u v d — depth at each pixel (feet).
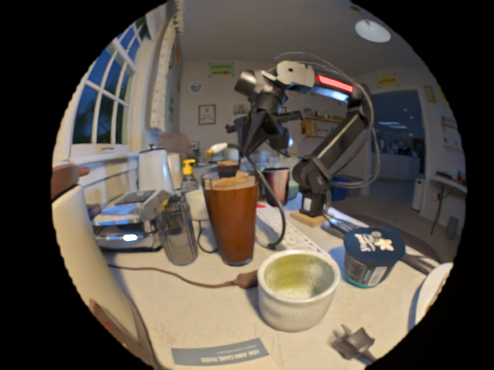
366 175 9.612
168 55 2.549
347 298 0.536
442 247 2.561
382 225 5.592
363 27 2.109
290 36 5.073
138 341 0.185
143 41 1.750
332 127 9.859
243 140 0.940
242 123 0.949
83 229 0.210
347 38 4.196
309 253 0.581
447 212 3.526
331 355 0.272
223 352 0.321
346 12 2.157
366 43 3.974
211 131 8.137
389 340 0.195
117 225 0.735
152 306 0.482
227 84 7.769
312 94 9.285
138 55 1.873
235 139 8.606
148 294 0.548
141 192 1.067
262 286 0.425
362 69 6.944
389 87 6.055
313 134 9.262
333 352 0.283
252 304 0.582
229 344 0.361
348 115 1.323
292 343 0.370
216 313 0.523
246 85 1.026
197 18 3.133
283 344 0.371
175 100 6.034
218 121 8.126
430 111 3.760
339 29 3.669
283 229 0.867
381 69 5.958
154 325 0.379
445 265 0.289
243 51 6.581
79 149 0.871
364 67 6.588
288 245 0.870
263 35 5.094
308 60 7.406
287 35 5.008
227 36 4.974
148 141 3.078
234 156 3.256
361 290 0.556
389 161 14.027
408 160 12.697
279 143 1.232
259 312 0.537
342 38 4.339
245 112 8.422
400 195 9.209
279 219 1.217
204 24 3.694
